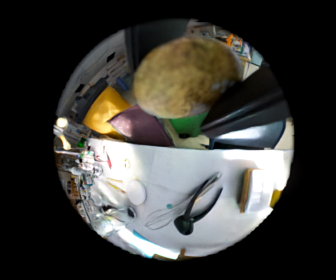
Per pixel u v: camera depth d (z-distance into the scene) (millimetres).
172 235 115
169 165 219
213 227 98
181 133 885
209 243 67
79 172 343
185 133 869
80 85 1153
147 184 215
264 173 84
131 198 196
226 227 83
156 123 334
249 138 237
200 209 139
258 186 89
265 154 120
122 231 138
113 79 2949
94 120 713
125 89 3347
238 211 96
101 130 922
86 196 241
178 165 211
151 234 126
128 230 141
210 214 123
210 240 74
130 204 198
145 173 234
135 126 360
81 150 529
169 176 205
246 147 278
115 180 255
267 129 161
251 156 142
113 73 2684
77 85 914
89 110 584
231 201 119
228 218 97
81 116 525
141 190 199
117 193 235
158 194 191
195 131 810
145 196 197
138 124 343
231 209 108
